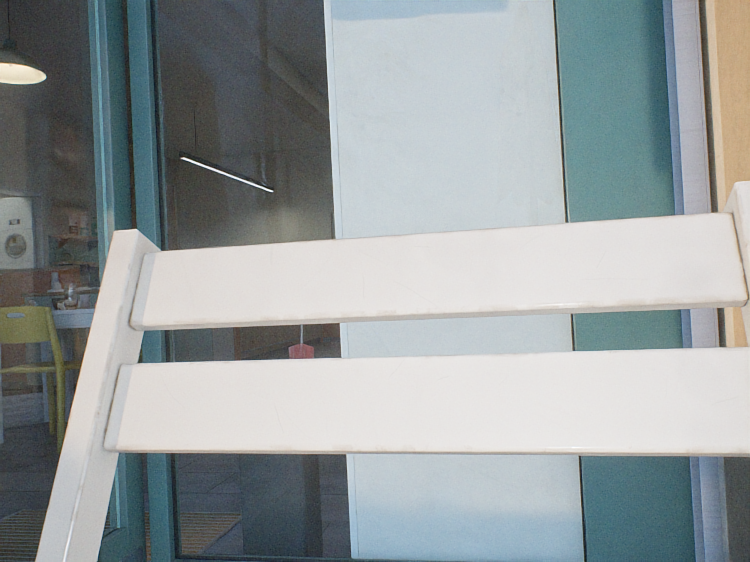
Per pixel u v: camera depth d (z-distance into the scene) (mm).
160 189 1637
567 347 1485
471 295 438
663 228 426
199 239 11129
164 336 1626
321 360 443
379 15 1575
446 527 1534
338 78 1593
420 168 1553
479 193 1526
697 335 1259
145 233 1616
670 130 1341
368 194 1576
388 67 1570
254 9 5477
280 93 6981
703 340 1256
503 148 1516
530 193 1503
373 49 1577
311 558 1580
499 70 1519
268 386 444
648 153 1394
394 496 1558
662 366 392
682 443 372
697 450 369
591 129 1417
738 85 1118
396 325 1560
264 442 429
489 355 419
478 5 1530
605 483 1405
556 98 1494
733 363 383
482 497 1518
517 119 1511
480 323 1523
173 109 8226
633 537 1393
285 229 10838
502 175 1516
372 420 418
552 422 393
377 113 1574
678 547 1376
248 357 7826
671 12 1340
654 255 420
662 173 1388
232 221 11018
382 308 449
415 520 1548
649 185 1393
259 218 10926
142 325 490
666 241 422
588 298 419
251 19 5672
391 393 423
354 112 1585
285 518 1715
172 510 1619
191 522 2356
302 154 10793
